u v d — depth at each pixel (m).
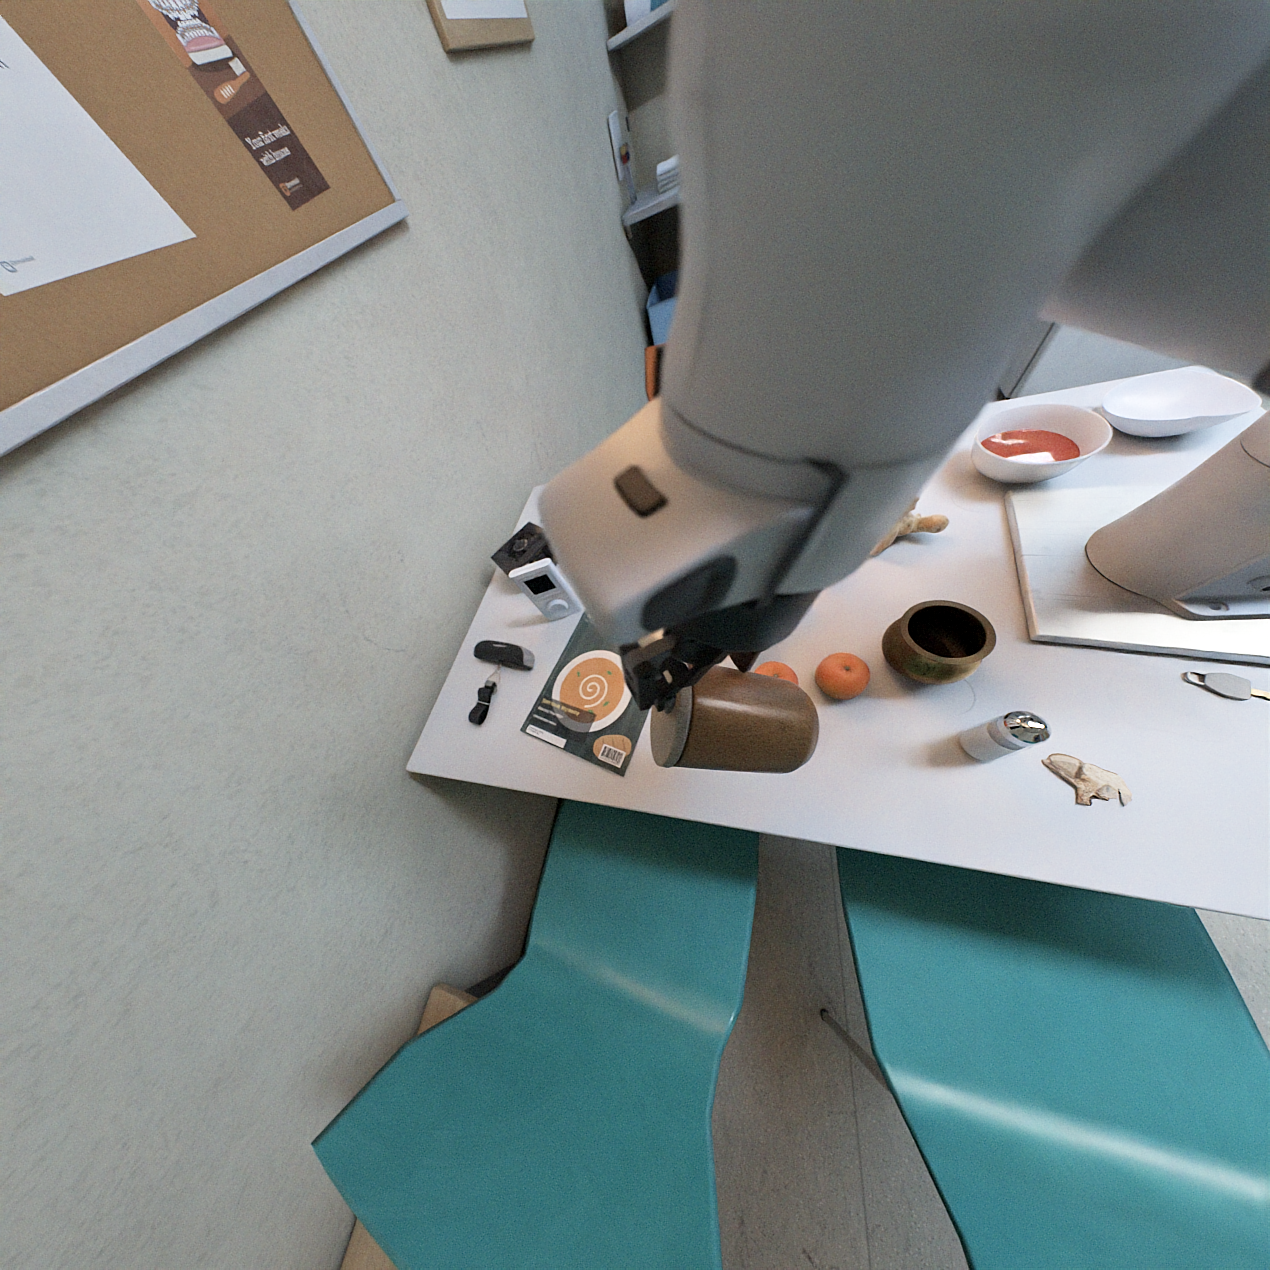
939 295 0.054
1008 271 0.052
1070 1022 0.434
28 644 0.291
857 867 0.563
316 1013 0.491
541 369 1.017
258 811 0.431
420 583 0.643
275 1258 0.450
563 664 0.604
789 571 0.097
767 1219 0.681
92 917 0.321
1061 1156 0.383
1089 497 0.466
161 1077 0.360
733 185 0.053
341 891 0.521
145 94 0.338
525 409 0.945
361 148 0.527
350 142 0.513
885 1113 0.702
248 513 0.420
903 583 0.499
